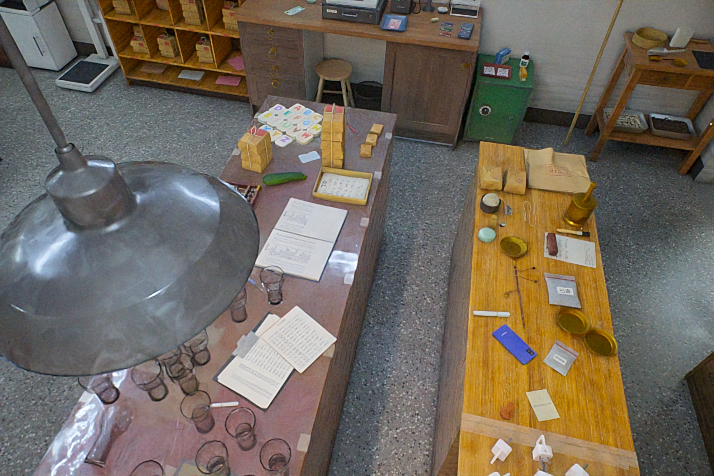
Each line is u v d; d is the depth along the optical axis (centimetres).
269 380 158.0
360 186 220.6
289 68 374.7
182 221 65.1
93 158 61.3
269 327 170.9
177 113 419.8
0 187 353.1
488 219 224.4
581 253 212.2
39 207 67.7
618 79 376.1
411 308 294.1
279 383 157.4
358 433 244.0
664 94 386.4
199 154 384.5
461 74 348.1
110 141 391.7
